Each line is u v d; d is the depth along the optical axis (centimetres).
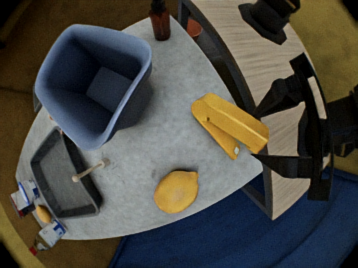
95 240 64.1
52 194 23.1
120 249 79.4
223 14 22.8
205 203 25.1
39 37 24.3
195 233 78.1
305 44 27.8
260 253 33.6
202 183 24.8
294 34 23.4
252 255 35.5
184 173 20.6
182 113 23.8
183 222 99.7
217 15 22.9
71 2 22.1
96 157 23.8
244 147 24.6
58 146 22.9
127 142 23.9
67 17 31.7
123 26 80.3
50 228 16.6
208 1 22.3
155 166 24.3
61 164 23.2
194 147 24.3
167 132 24.0
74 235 25.3
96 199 21.4
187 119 23.9
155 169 24.3
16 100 34.4
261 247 37.1
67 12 27.6
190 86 23.6
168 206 17.5
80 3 28.7
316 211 28.2
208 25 25.0
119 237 92.8
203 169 24.6
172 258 58.7
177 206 17.6
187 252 60.8
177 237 81.1
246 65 24.0
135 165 24.2
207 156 24.4
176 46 22.9
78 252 38.8
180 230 89.9
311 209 32.6
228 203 95.1
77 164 20.9
